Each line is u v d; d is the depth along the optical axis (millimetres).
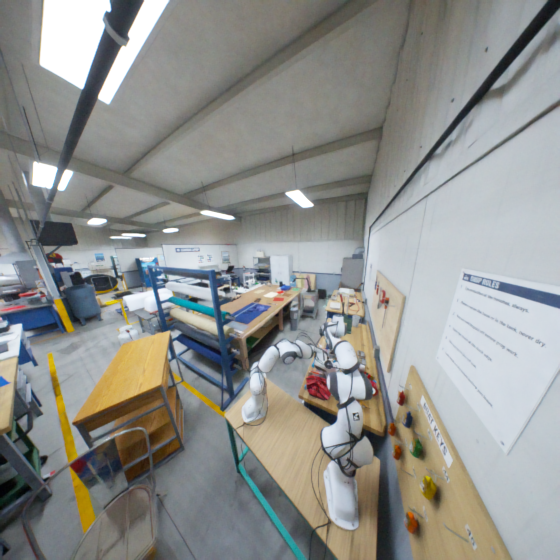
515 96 304
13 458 936
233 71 1546
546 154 239
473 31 433
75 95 1704
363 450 618
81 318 3782
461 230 437
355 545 562
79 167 2729
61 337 3269
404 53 1235
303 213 5659
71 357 2632
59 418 1630
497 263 315
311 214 5527
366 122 2114
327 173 3460
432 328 545
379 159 2455
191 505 1065
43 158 2372
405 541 529
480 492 291
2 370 1347
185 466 1277
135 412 1346
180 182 3931
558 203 221
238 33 1241
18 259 3756
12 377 1270
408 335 752
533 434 223
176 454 1350
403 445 621
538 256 242
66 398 1868
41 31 614
